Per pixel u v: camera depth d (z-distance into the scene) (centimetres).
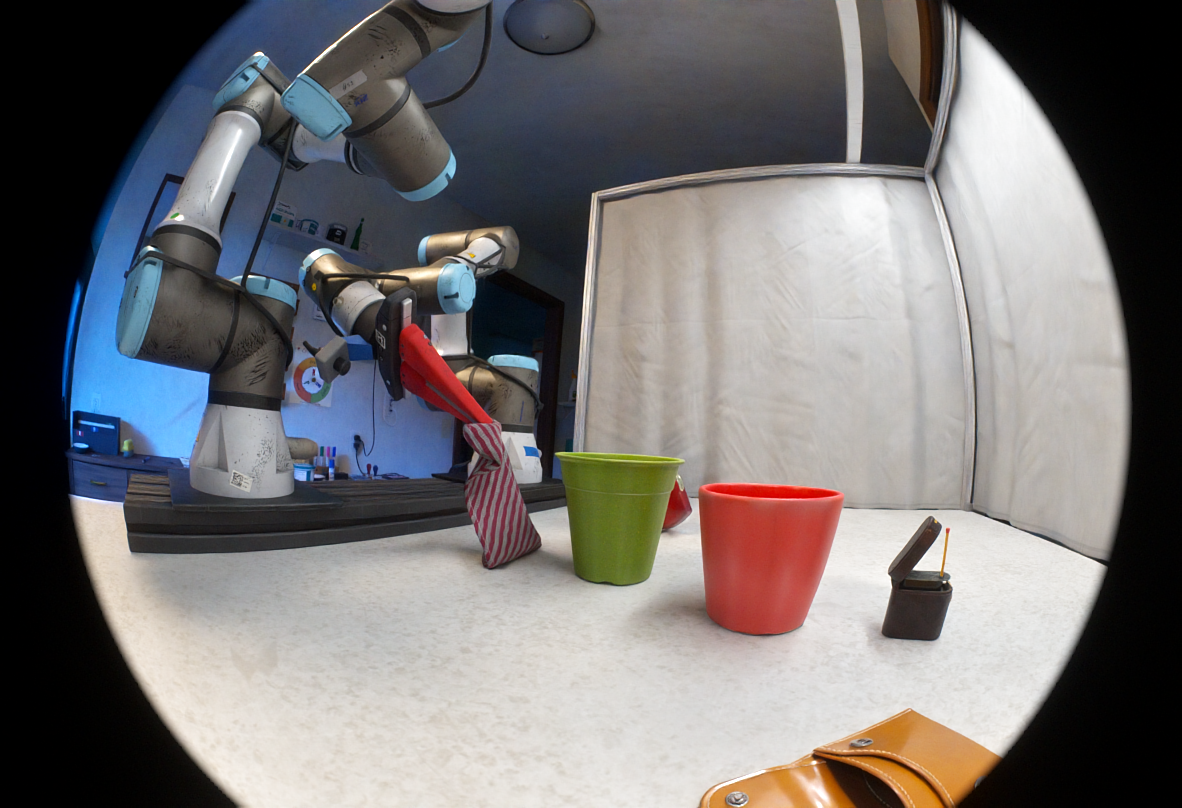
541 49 103.9
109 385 61.3
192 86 53.5
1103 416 15.3
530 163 189.7
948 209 63.2
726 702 15.5
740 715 14.3
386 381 41.7
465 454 681.4
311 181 140.9
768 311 89.2
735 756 11.3
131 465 61.1
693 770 10.7
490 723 13.3
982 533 39.6
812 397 82.0
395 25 14.7
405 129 22.7
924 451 69.0
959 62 26.6
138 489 17.1
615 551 32.5
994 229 42.1
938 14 25.7
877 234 76.1
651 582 34.2
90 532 8.9
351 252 152.8
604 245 111.1
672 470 33.8
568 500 35.2
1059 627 8.7
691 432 95.3
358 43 14.3
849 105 56.8
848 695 14.0
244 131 19.7
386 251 188.2
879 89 94.8
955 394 65.5
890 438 73.3
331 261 38.6
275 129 24.6
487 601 27.1
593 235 109.1
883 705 12.2
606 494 32.2
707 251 97.5
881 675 14.9
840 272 80.9
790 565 21.9
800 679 16.7
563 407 340.4
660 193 104.7
